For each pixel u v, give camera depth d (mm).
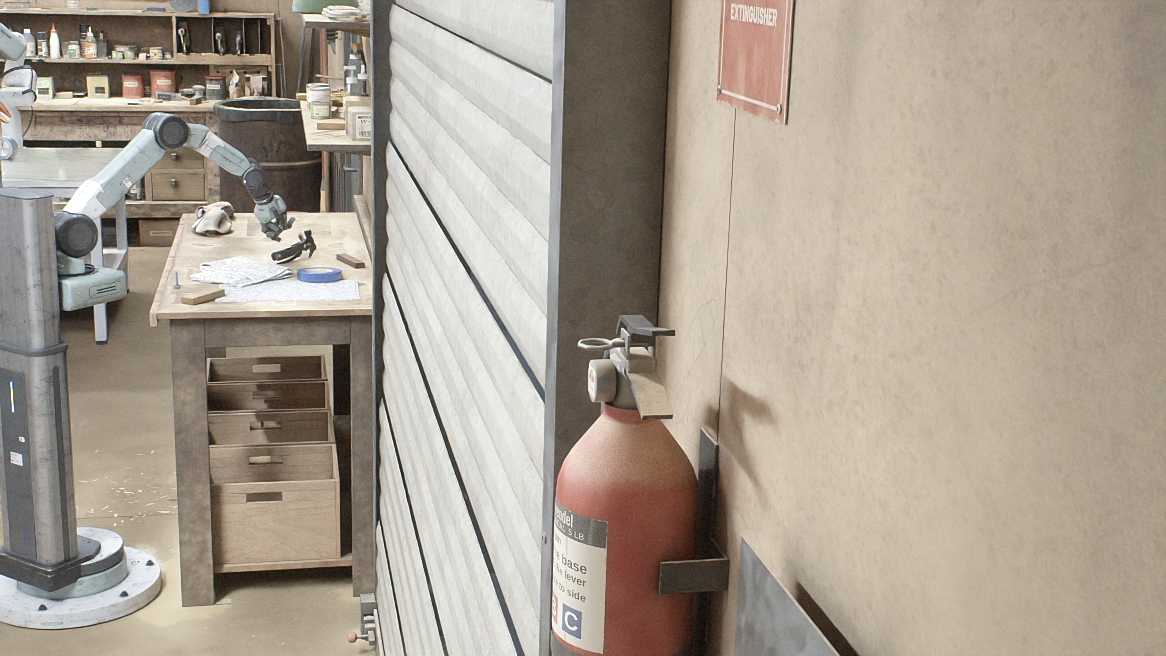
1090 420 589
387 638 3603
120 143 9298
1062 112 605
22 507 3962
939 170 719
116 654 3825
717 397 1095
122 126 8685
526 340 1682
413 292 2984
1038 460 631
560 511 1090
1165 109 535
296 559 4193
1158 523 545
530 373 6494
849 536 844
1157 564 546
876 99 793
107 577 4080
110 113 8652
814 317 892
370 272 4414
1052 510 620
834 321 860
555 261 1244
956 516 709
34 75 7394
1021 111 639
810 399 902
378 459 3879
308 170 8051
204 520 4057
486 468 1962
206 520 4058
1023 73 636
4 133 7367
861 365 821
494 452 1930
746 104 1004
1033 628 638
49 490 3918
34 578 3974
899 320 769
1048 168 617
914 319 751
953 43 701
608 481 1060
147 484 5025
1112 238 571
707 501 1115
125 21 9114
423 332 2856
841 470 854
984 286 676
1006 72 651
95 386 6107
